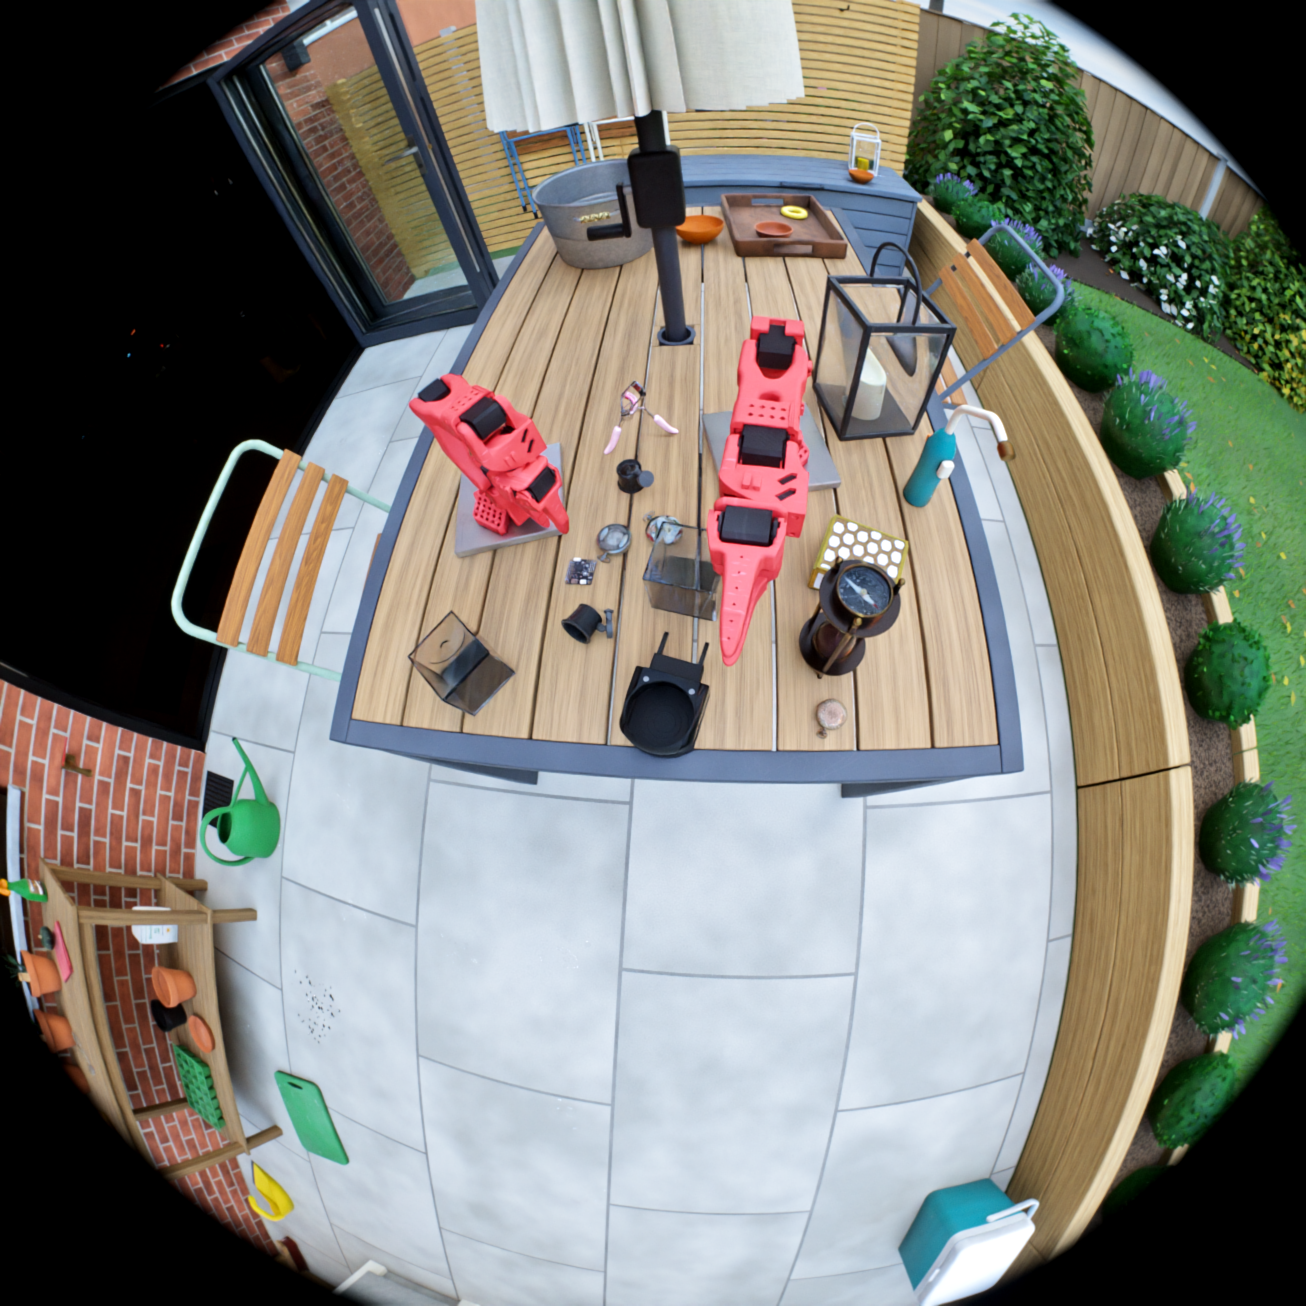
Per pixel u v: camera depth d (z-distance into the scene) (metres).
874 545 0.530
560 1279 0.545
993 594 0.546
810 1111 0.830
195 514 1.974
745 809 1.176
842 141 1.579
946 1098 0.771
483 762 0.542
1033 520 1.332
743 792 1.193
